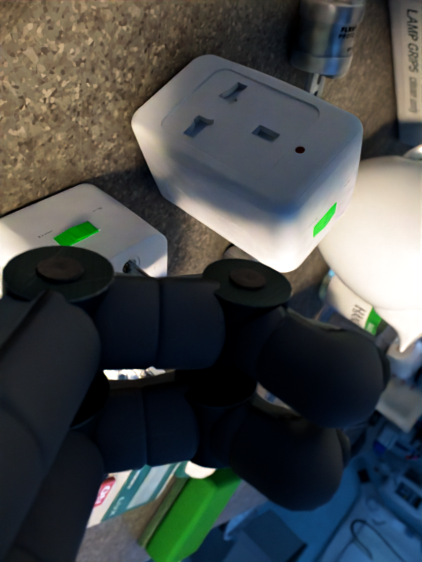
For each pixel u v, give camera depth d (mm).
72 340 58
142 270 147
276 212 140
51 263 69
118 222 155
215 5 181
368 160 322
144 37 164
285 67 235
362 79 304
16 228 150
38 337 55
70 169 168
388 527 3530
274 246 158
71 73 150
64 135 160
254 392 76
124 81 167
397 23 286
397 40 300
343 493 3739
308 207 145
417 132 380
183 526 403
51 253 72
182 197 185
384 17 285
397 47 305
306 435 69
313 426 71
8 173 151
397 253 283
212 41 189
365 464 3741
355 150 151
